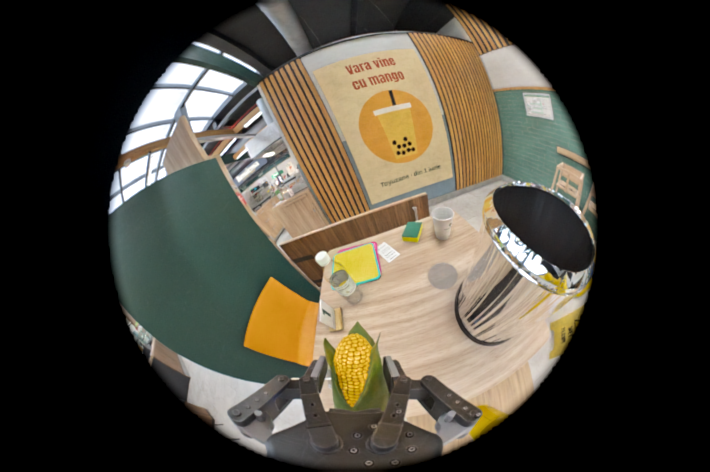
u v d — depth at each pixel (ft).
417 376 0.579
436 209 1.554
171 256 0.631
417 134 4.285
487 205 0.459
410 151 4.699
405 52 2.173
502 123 2.985
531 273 0.179
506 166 4.168
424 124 4.020
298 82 3.017
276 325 1.692
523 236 0.517
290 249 2.894
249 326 1.291
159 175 4.309
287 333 1.761
